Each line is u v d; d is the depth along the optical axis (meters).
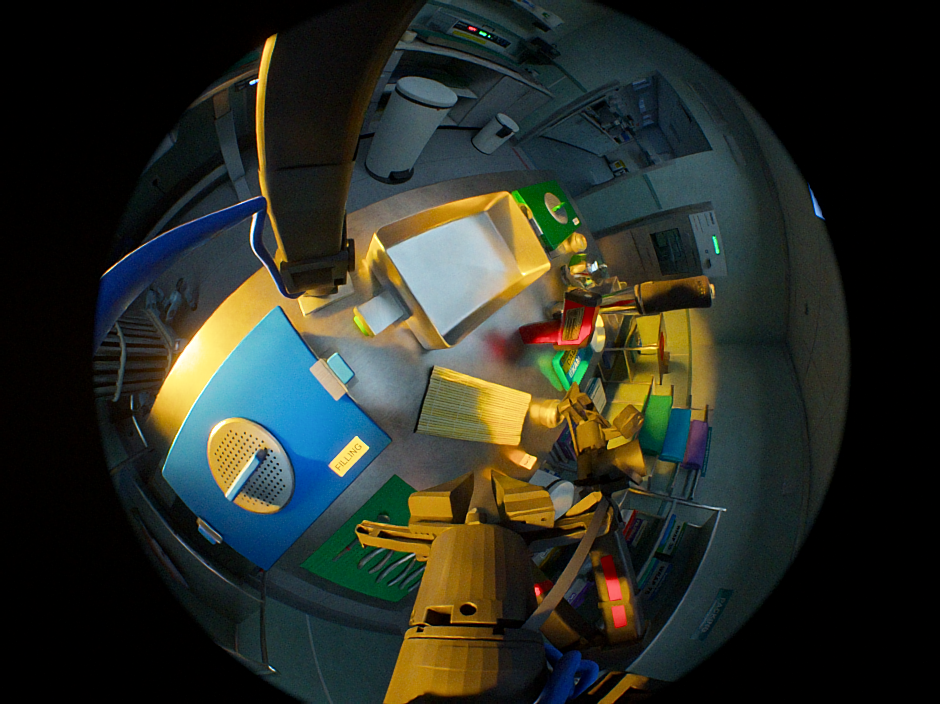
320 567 0.216
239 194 0.501
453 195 0.381
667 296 0.277
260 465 0.142
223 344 0.173
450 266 0.377
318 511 0.176
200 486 0.083
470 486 0.171
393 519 0.310
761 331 0.907
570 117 1.572
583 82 0.684
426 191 0.347
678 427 1.219
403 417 0.334
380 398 0.314
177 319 0.393
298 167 0.054
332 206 0.091
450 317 0.378
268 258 0.099
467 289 0.397
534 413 0.503
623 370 2.471
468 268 0.398
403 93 0.455
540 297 0.518
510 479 0.146
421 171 1.212
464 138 1.413
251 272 0.694
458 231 0.385
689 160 0.677
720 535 0.448
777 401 0.541
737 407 0.967
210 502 0.087
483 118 1.236
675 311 1.861
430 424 0.347
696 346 1.810
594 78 0.574
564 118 1.528
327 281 0.168
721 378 1.291
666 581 0.514
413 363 0.344
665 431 1.223
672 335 2.060
